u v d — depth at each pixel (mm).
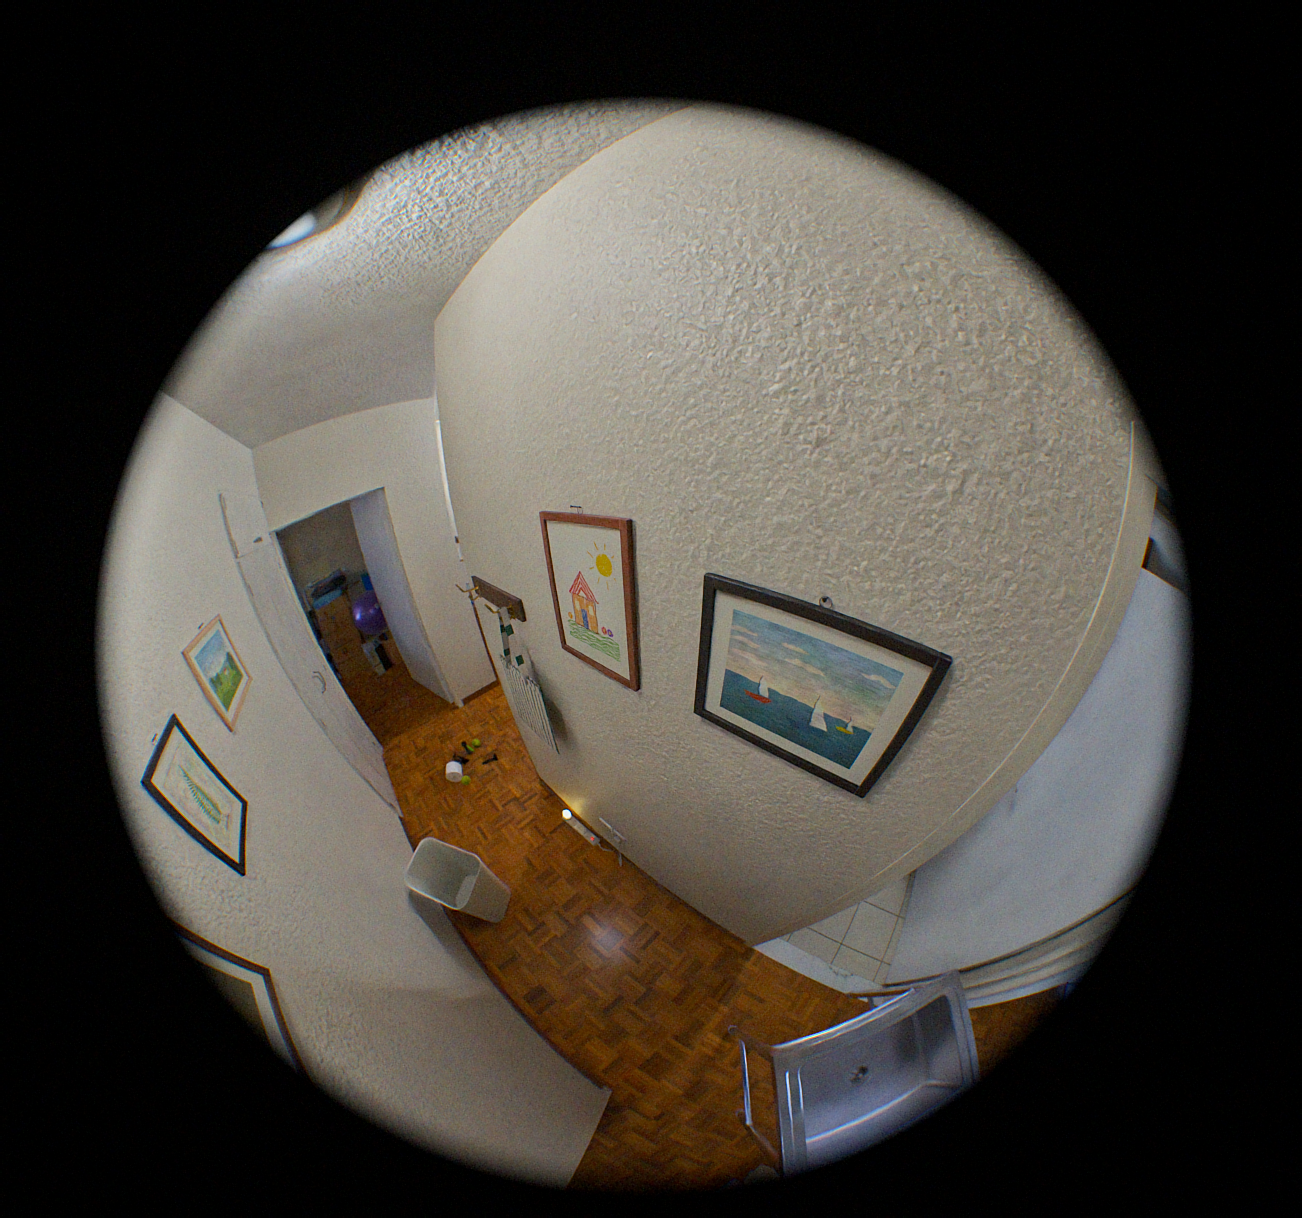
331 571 2711
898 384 173
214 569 411
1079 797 290
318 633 2669
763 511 346
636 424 398
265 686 673
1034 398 75
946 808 296
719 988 929
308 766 787
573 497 561
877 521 260
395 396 1207
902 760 336
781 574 368
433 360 940
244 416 382
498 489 741
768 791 552
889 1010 328
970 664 235
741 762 569
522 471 634
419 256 248
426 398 1474
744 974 975
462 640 2506
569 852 1619
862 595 307
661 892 1413
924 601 256
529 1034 633
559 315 360
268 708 644
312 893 376
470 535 1013
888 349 158
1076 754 376
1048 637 152
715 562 427
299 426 855
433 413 1578
